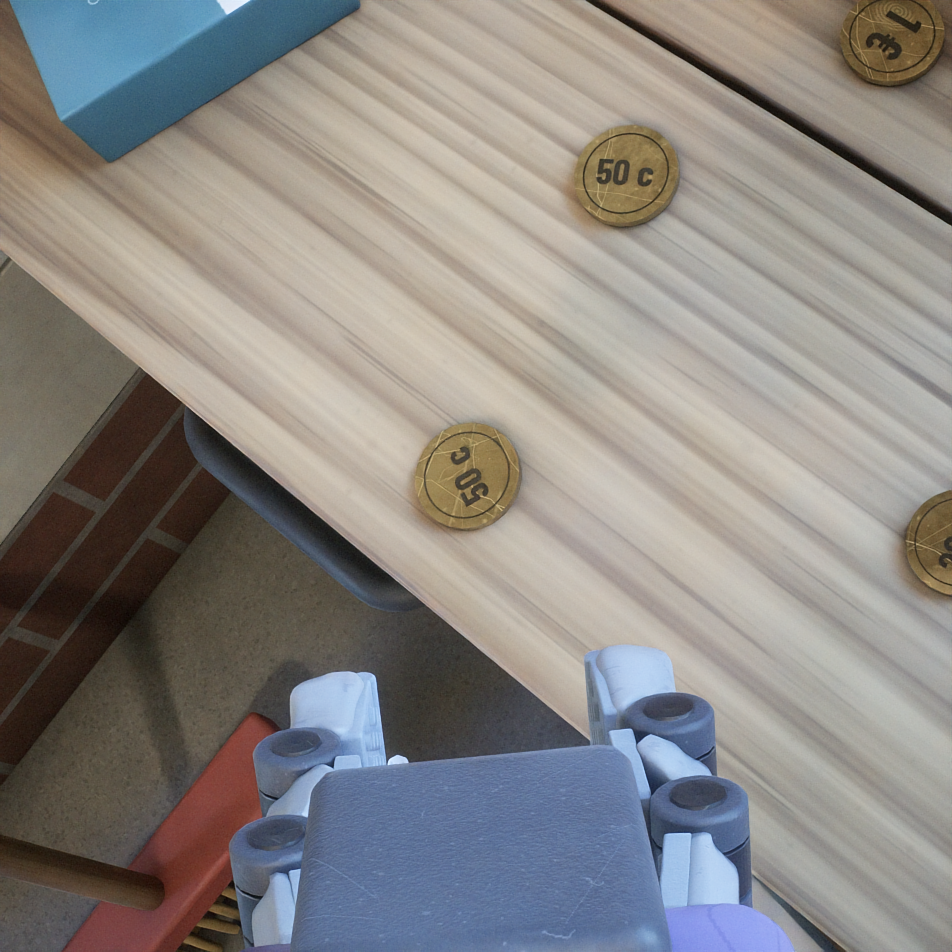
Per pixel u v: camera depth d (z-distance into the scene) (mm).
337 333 411
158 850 1268
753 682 362
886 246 377
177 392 420
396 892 149
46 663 1357
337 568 510
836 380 373
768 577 366
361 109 425
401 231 413
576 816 158
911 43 384
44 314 1107
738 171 392
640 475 380
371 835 158
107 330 430
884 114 385
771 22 398
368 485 398
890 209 379
